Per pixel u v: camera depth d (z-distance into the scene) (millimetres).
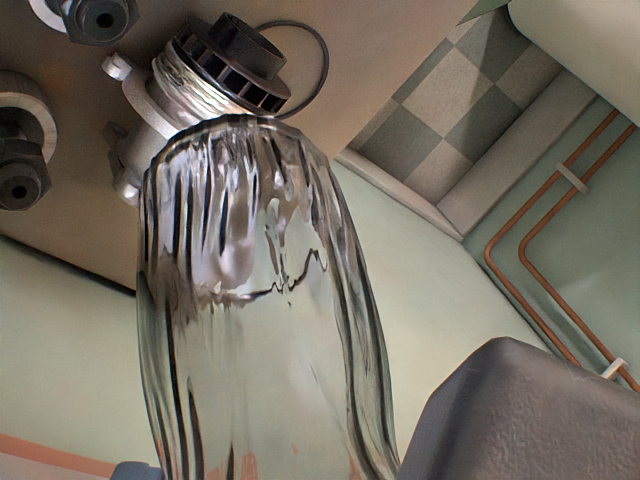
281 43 546
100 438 468
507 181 1943
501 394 64
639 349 1614
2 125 462
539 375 66
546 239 1841
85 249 580
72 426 458
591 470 63
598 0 1501
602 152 1825
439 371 1048
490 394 64
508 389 65
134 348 576
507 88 1916
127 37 498
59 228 561
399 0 563
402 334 1060
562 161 1884
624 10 1455
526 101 1967
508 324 1623
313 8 540
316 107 590
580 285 1749
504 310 1711
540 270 1823
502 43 1827
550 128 1917
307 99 579
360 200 1537
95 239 579
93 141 532
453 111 1891
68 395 479
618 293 1686
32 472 359
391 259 1343
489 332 1440
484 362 66
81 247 578
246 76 453
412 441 76
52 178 535
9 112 460
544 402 65
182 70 456
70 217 559
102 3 393
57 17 439
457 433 64
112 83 513
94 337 549
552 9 1595
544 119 1936
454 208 2013
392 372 919
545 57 1906
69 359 508
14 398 440
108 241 585
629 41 1437
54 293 555
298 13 537
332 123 604
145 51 509
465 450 62
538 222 1835
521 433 63
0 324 483
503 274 1854
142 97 459
